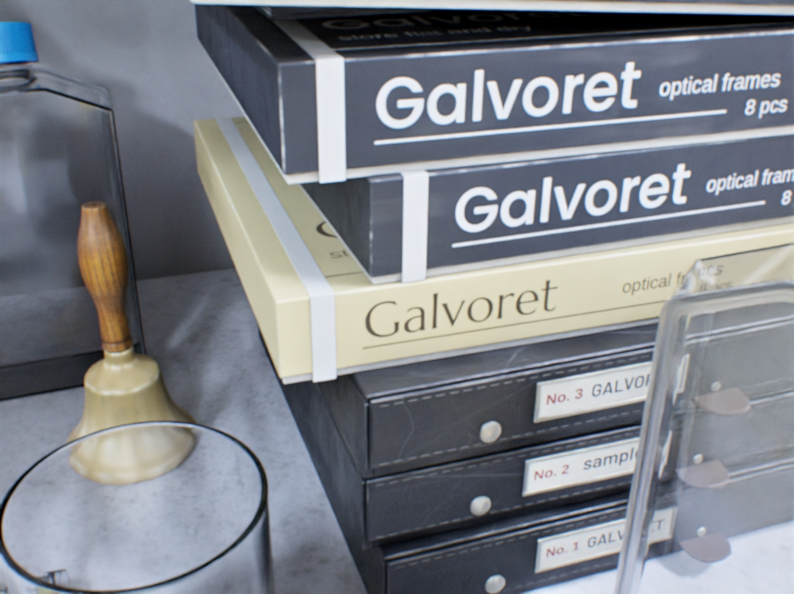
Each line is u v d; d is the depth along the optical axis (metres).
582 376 0.395
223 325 0.699
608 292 0.404
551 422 0.402
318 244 0.404
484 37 0.359
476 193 0.362
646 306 0.414
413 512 0.404
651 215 0.397
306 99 0.325
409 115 0.340
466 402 0.380
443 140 0.349
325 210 0.417
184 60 0.707
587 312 0.405
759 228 0.423
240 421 0.584
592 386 0.400
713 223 0.411
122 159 0.725
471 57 0.337
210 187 0.534
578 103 0.360
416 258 0.365
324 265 0.384
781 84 0.386
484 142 0.355
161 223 0.758
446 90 0.340
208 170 0.532
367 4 0.313
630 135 0.374
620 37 0.361
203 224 0.770
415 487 0.398
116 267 0.497
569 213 0.381
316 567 0.467
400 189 0.350
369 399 0.368
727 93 0.379
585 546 0.442
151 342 0.675
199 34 0.549
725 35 0.367
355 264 0.385
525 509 0.432
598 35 0.364
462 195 0.360
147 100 0.711
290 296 0.358
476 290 0.381
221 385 0.622
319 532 0.491
